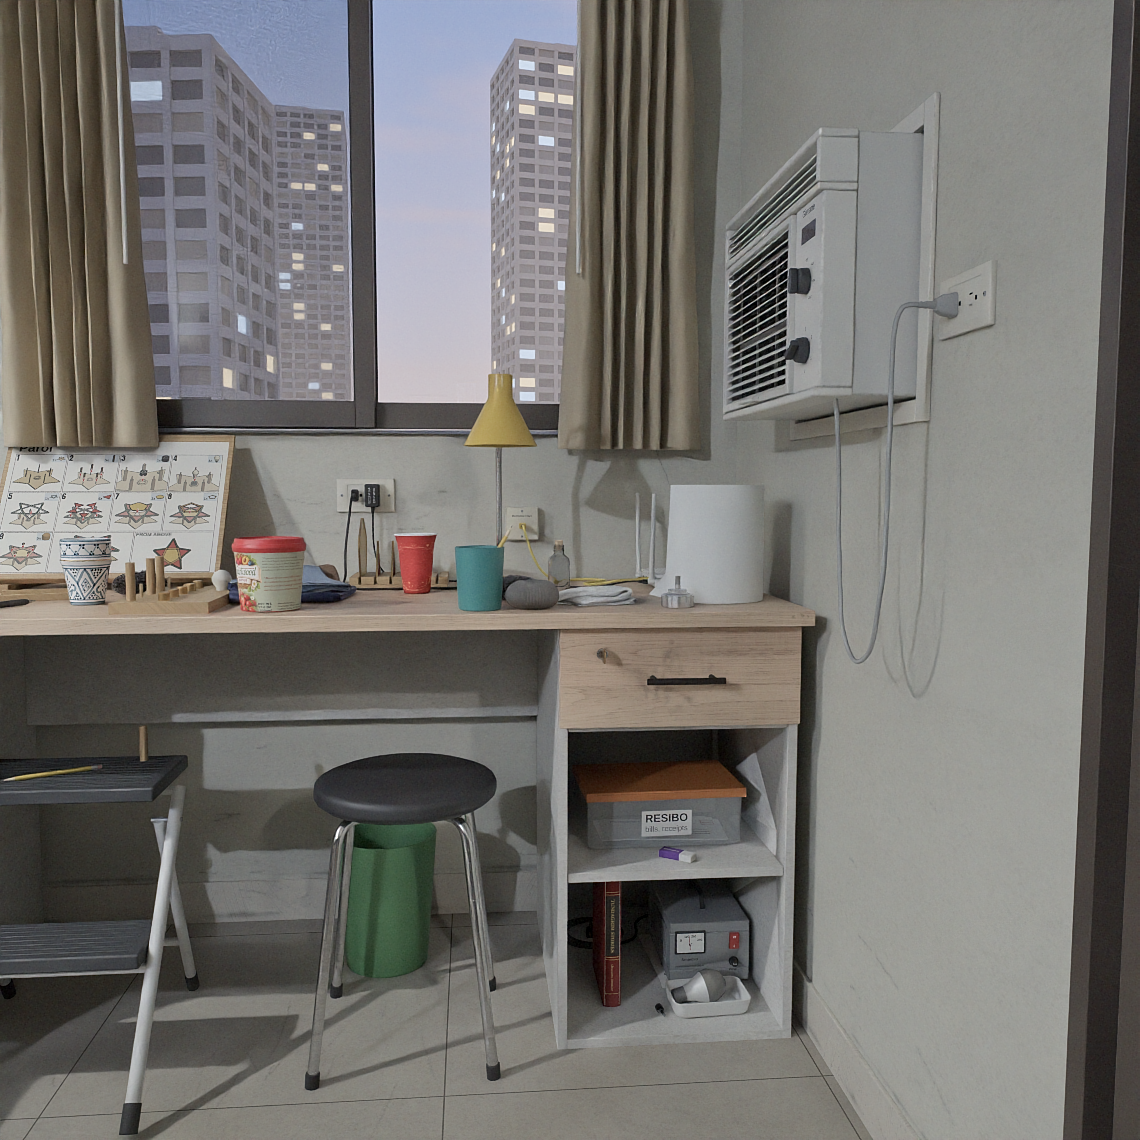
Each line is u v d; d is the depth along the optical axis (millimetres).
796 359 1322
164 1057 1646
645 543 2182
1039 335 1019
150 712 2047
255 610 1563
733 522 1678
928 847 1274
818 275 1277
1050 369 1000
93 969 1508
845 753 1556
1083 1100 948
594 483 2161
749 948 1902
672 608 1626
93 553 1643
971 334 1157
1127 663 915
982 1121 1143
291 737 2147
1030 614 1038
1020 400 1055
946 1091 1230
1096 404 920
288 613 1555
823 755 1654
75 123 1925
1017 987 1068
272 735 2143
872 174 1267
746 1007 1749
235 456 2088
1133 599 911
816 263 1284
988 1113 1130
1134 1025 882
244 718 2065
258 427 2159
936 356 1244
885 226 1274
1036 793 1029
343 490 2106
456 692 2101
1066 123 970
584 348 2045
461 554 1578
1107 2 907
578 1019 1735
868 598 1462
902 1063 1356
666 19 1973
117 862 2135
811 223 1301
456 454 2129
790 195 1380
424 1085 1569
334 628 1531
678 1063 1630
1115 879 932
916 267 1282
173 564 1920
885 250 1277
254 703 2064
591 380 2065
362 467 2113
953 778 1207
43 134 1891
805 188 1374
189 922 2152
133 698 2041
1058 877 992
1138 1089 877
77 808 2118
